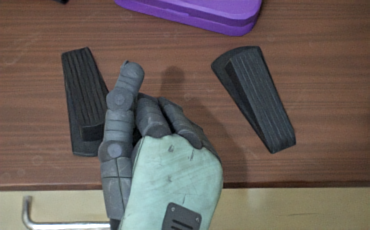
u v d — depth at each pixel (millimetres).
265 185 740
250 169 736
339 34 799
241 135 750
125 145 588
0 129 746
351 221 885
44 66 775
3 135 744
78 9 803
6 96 760
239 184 736
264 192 777
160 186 567
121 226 565
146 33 793
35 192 761
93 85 745
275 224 891
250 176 733
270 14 807
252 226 898
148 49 786
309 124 757
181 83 771
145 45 788
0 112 753
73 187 733
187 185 579
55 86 766
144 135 593
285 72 779
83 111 727
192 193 581
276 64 783
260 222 882
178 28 797
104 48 785
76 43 787
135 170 574
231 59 749
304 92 771
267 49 790
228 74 769
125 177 574
